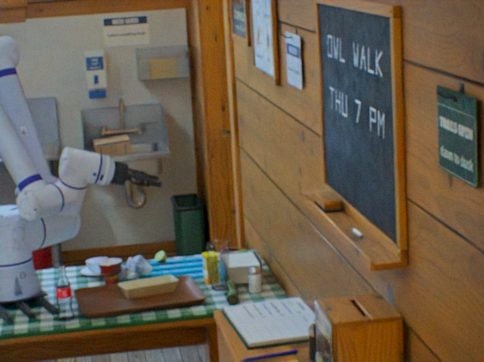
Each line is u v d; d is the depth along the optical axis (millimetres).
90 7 6068
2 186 6171
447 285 2144
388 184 2445
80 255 6315
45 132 6115
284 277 3901
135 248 6351
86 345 4623
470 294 2019
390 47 2339
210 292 3881
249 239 4644
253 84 4199
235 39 4408
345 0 2651
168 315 3668
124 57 6131
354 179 2741
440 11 2046
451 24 1994
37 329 3611
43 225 3920
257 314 3005
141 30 6113
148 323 3646
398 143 2334
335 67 2835
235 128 4686
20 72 6069
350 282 2930
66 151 3823
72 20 6056
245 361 2716
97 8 6074
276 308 3044
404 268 2423
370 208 2614
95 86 6033
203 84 5654
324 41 2931
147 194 6290
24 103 4021
